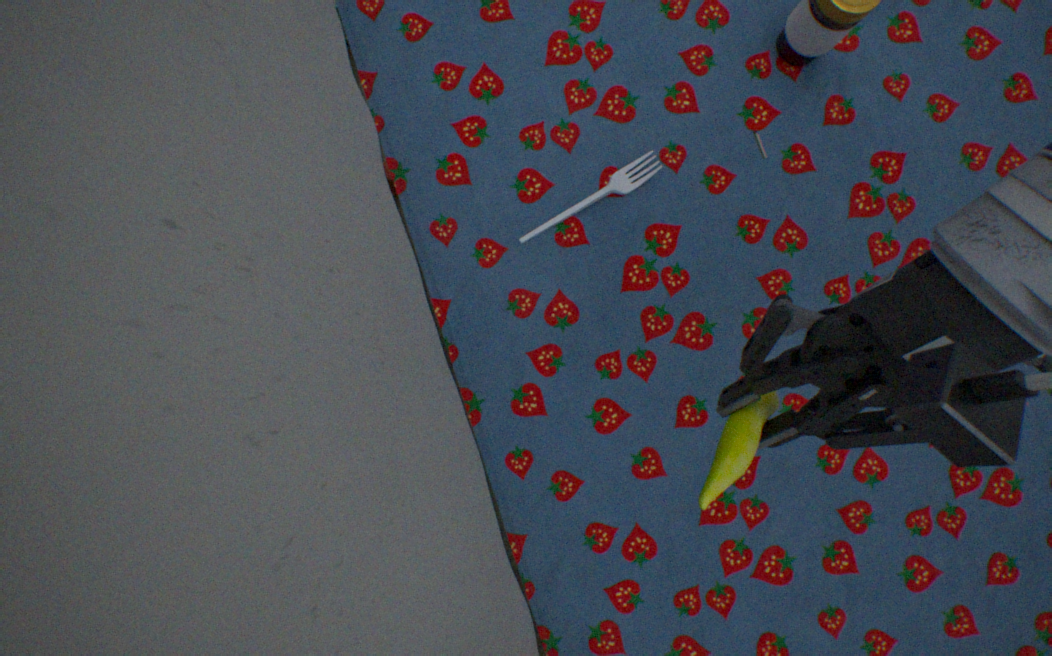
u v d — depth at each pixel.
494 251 0.587
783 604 0.576
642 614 0.573
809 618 0.576
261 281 0.185
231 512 0.132
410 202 0.588
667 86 0.598
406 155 0.590
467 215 0.589
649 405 0.583
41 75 0.112
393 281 0.422
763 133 0.597
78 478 0.092
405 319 0.424
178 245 0.142
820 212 0.595
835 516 0.581
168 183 0.146
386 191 0.557
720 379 0.585
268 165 0.227
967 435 0.187
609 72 0.598
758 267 0.591
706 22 0.602
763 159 0.596
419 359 0.437
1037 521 0.584
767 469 0.582
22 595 0.078
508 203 0.590
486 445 0.578
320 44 0.429
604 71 0.598
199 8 0.220
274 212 0.216
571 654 0.570
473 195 0.590
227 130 0.198
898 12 0.606
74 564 0.087
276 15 0.327
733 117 0.598
